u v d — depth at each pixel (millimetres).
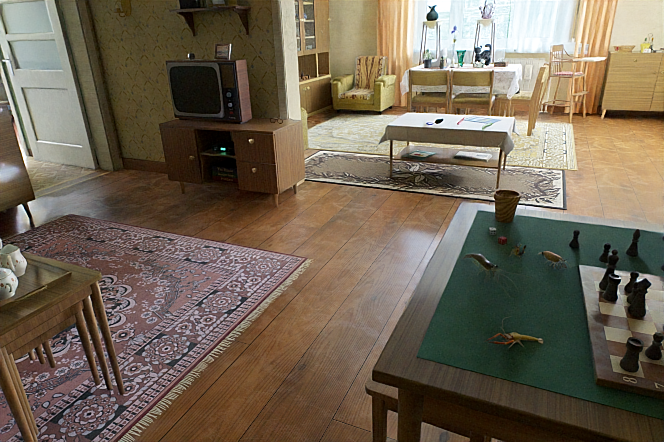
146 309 2284
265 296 2360
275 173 3341
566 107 6456
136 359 1939
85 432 1593
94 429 1604
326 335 2056
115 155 4566
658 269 1034
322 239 2976
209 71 3418
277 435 1562
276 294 2384
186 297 2374
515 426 742
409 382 741
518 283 999
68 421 1641
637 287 876
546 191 3639
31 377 1858
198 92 3525
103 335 1638
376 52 7449
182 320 2188
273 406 1682
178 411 1675
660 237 1181
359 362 1885
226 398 1726
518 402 691
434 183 3908
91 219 3410
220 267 2660
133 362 1922
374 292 2370
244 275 2565
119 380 1725
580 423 651
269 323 2153
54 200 3845
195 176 3673
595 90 6229
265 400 1710
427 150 4253
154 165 4488
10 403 1357
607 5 5876
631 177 3901
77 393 1767
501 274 943
